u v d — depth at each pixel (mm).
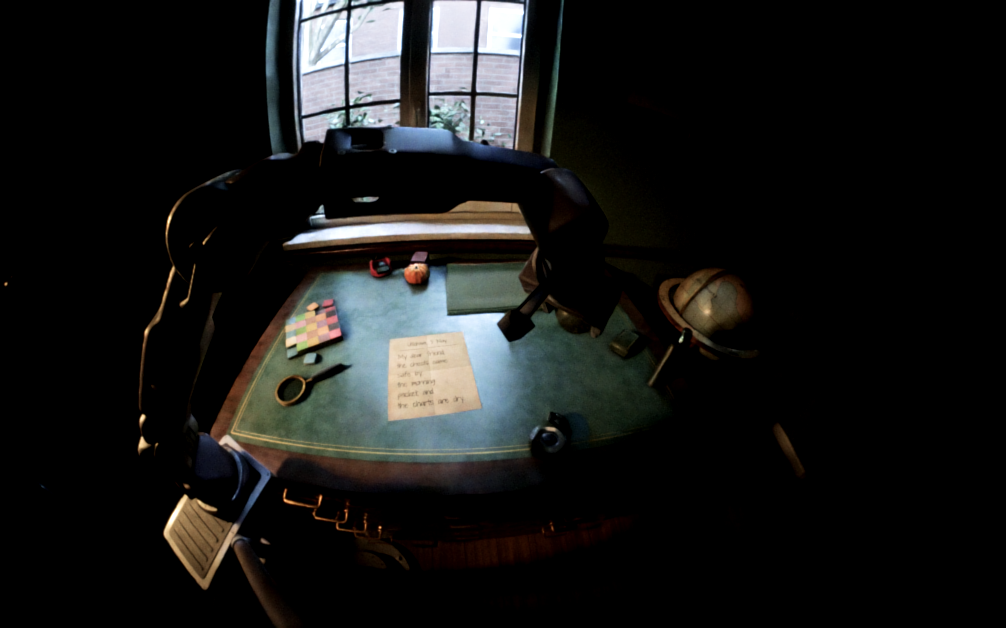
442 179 161
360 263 1001
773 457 1162
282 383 532
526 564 897
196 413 1064
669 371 587
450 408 546
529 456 474
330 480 394
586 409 559
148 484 499
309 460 414
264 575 112
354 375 590
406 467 439
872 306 606
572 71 673
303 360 605
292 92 650
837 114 516
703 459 1255
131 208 524
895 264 408
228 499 226
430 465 448
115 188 372
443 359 650
